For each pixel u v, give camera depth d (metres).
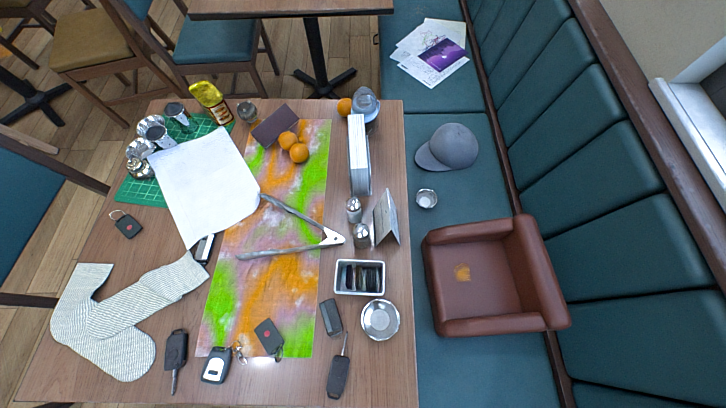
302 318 0.564
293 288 0.588
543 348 0.795
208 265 0.612
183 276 0.597
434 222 0.959
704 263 0.505
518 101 1.021
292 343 0.545
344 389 0.513
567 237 0.782
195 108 0.806
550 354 0.825
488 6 1.258
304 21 1.380
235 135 0.763
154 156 0.687
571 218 0.773
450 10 1.460
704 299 0.490
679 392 0.520
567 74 0.803
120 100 1.575
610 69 0.687
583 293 0.727
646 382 0.573
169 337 0.537
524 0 1.008
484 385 0.757
